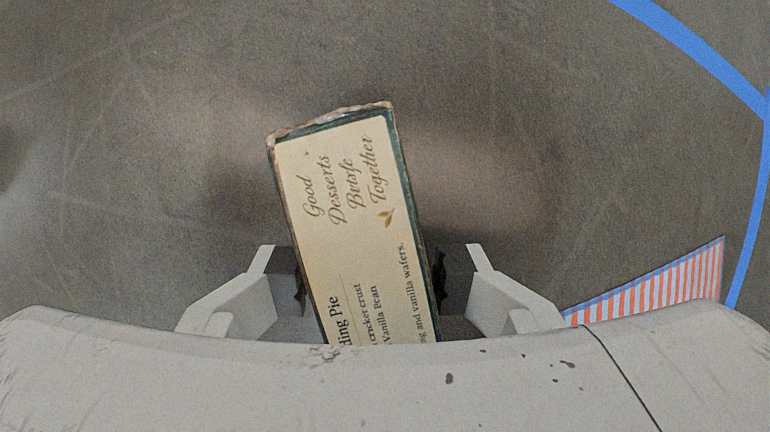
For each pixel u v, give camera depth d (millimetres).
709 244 181
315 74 156
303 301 94
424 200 167
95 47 145
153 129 155
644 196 173
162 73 151
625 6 156
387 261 79
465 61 159
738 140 173
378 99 160
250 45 153
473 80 160
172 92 153
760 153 176
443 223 169
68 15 139
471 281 88
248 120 158
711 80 165
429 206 167
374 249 79
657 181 172
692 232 179
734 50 163
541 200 170
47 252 160
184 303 169
